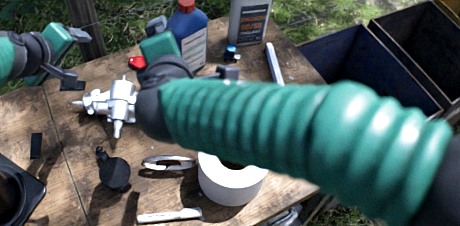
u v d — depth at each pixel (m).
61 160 0.865
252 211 0.837
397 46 1.562
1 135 0.885
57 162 0.861
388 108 0.221
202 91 0.328
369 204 0.213
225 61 1.077
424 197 0.196
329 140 0.222
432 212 0.186
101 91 0.988
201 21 0.907
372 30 1.664
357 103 0.226
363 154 0.211
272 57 1.067
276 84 0.294
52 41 0.596
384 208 0.212
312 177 0.237
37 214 0.784
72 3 1.013
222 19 1.181
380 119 0.215
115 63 1.046
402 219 0.203
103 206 0.812
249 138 0.276
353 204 0.233
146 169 0.873
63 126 0.918
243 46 1.121
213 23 1.168
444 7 1.799
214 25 1.163
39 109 0.940
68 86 0.572
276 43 1.140
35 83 0.615
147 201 0.829
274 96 0.270
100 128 0.924
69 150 0.882
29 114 0.928
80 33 0.683
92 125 0.927
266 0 0.990
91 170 0.859
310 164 0.232
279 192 0.868
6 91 1.954
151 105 0.377
